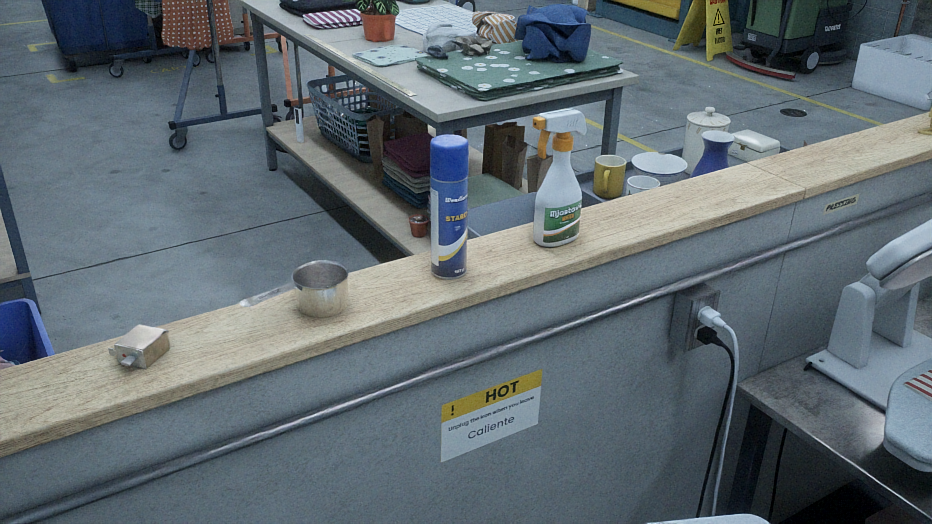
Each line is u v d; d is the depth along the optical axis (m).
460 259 1.289
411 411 1.325
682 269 1.545
